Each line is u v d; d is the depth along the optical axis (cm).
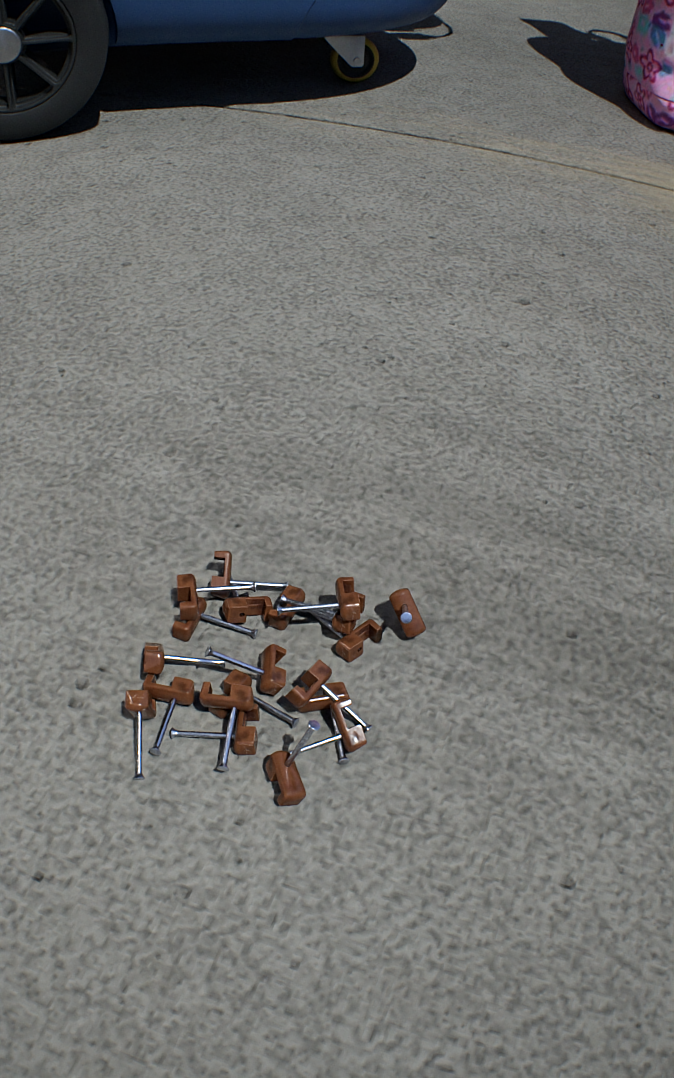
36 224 59.0
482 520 39.8
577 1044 24.5
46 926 26.7
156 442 42.9
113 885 27.8
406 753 31.6
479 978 26.0
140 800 30.0
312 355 48.3
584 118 78.4
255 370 47.2
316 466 42.0
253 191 63.0
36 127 68.9
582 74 89.2
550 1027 24.8
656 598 36.9
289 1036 24.6
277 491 40.7
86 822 29.3
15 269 54.6
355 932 27.0
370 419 44.6
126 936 26.6
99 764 30.8
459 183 65.4
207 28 67.5
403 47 92.2
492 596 36.8
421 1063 24.1
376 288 53.6
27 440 42.8
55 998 25.1
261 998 25.4
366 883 28.1
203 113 74.7
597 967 26.1
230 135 70.9
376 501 40.5
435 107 77.8
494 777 30.9
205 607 35.3
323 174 65.5
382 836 29.3
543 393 46.7
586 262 57.4
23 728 31.7
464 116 76.4
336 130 72.3
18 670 33.5
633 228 61.7
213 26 67.3
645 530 39.8
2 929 26.5
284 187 63.6
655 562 38.4
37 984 25.4
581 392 46.9
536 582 37.4
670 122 76.2
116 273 54.2
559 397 46.5
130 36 67.3
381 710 32.8
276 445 43.0
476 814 29.9
